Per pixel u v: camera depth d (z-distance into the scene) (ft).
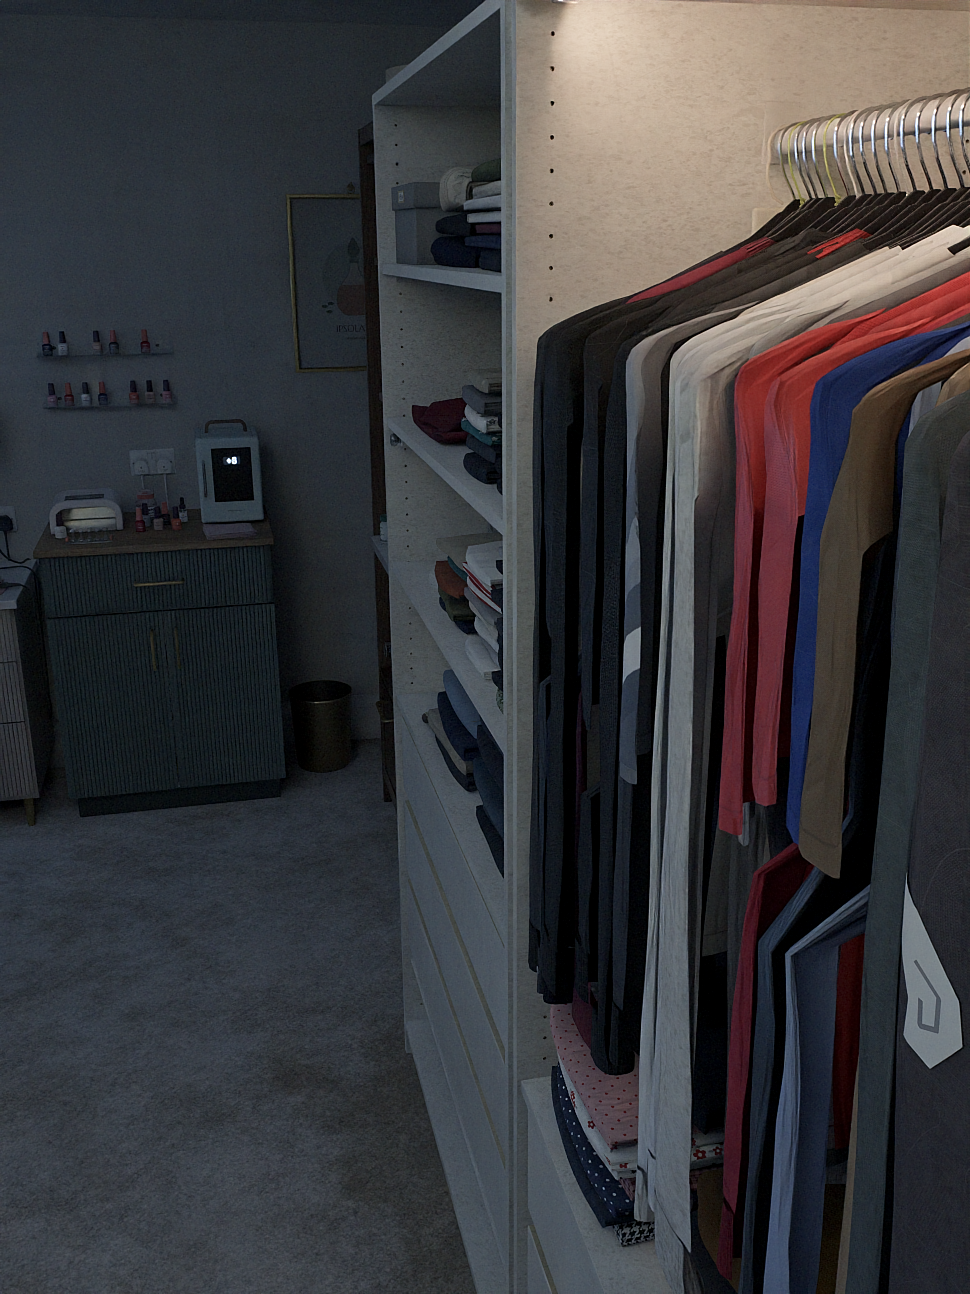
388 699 12.189
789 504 2.461
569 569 4.062
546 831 4.711
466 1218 7.218
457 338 7.601
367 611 14.488
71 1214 7.644
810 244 3.605
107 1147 8.208
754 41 4.167
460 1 11.424
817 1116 2.755
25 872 11.813
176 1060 9.076
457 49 5.058
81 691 12.335
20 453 13.086
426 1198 7.747
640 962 3.883
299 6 11.600
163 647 12.391
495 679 5.520
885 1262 2.488
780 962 2.781
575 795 4.578
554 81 4.063
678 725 3.038
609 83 4.103
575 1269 4.669
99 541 12.078
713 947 3.711
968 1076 1.920
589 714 3.919
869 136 3.672
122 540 12.167
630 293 4.337
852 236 3.481
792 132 4.075
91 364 12.972
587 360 3.647
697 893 3.414
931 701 1.919
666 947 3.256
